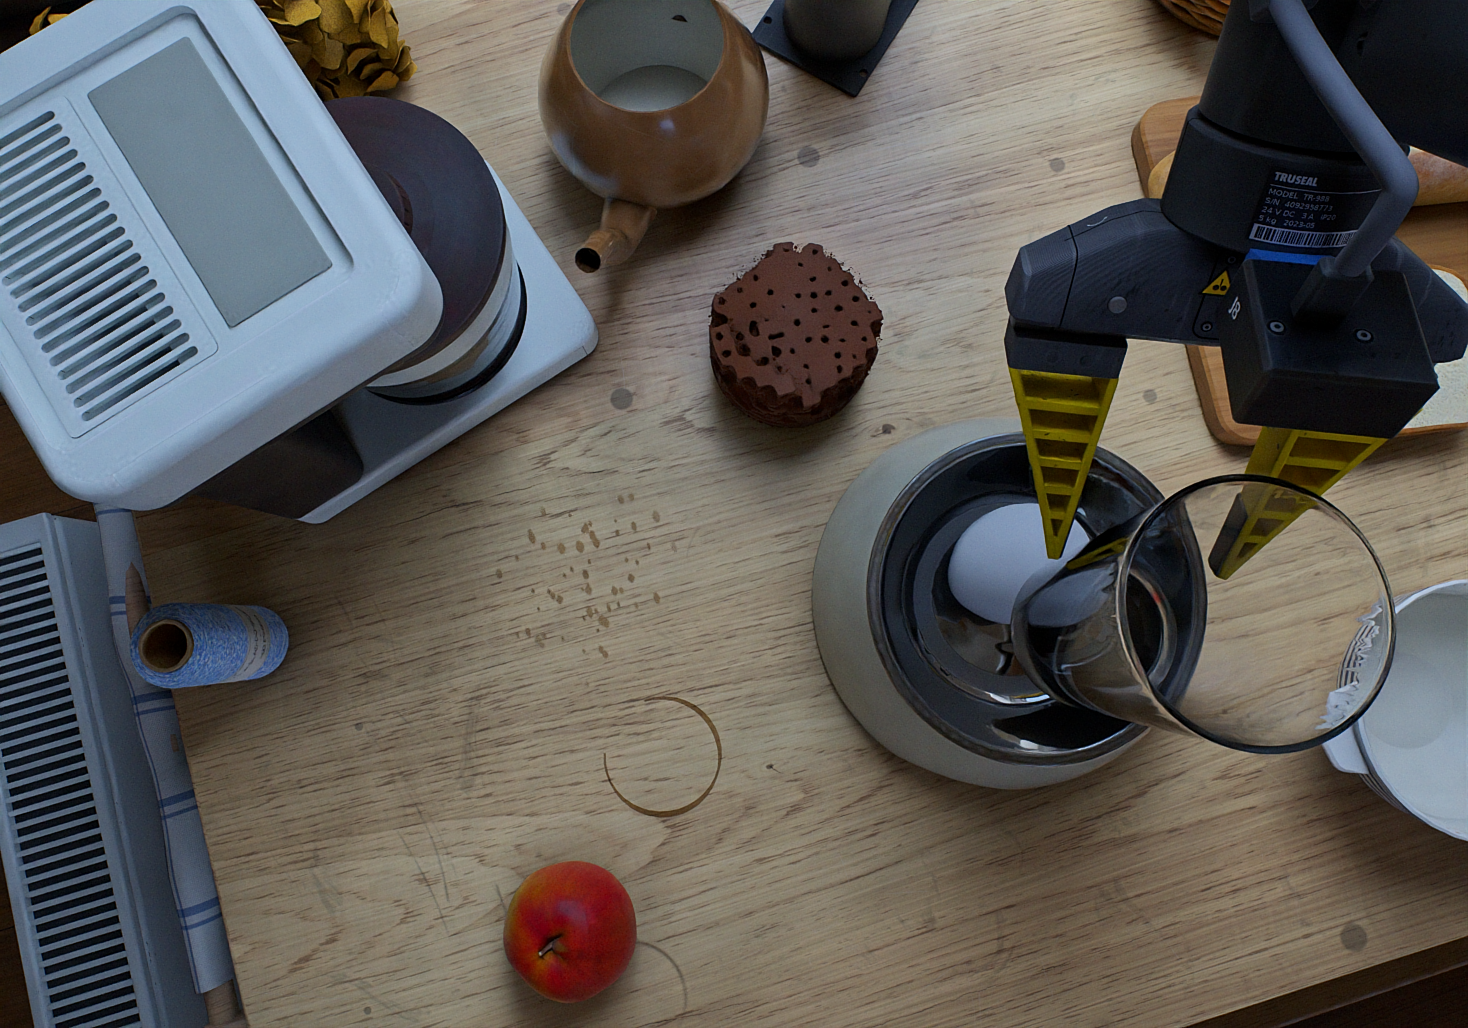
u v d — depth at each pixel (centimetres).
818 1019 56.0
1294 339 25.7
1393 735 57.6
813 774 57.9
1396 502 60.2
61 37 38.7
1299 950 56.6
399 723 58.3
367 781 57.8
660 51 62.8
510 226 59.7
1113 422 60.9
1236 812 57.7
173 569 59.5
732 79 53.8
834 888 57.0
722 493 60.2
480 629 59.1
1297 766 58.0
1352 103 22.9
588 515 60.0
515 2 64.8
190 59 39.0
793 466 60.5
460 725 58.3
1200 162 29.7
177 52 39.1
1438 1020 126.5
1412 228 60.8
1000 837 57.4
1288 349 25.5
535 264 59.4
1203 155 29.6
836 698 58.5
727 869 57.2
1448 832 50.5
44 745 93.1
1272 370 25.2
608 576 59.5
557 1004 56.1
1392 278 26.8
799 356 55.0
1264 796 57.8
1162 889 57.0
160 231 38.1
